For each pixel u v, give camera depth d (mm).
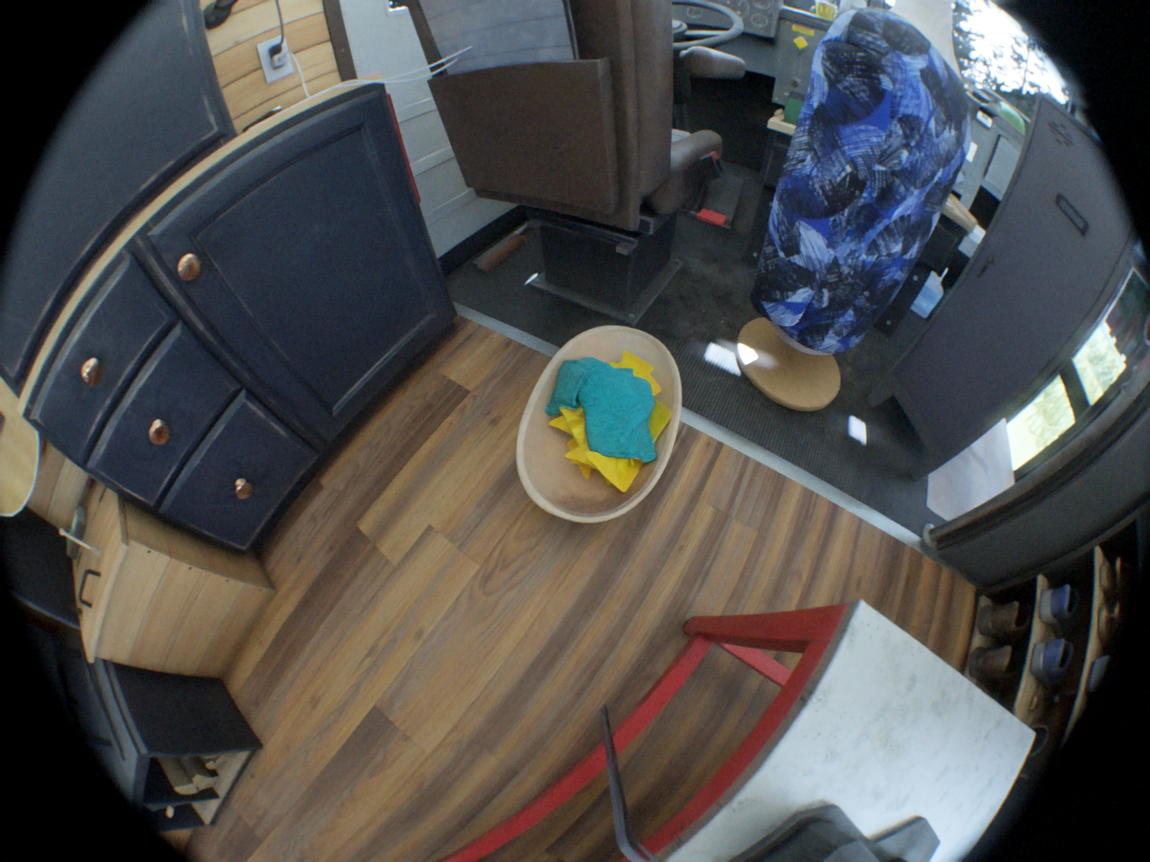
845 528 632
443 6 272
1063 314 164
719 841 89
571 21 268
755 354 882
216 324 374
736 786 118
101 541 192
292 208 409
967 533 456
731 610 574
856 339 632
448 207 1001
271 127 293
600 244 855
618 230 788
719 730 443
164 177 175
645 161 486
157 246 220
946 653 396
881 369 875
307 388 604
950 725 83
